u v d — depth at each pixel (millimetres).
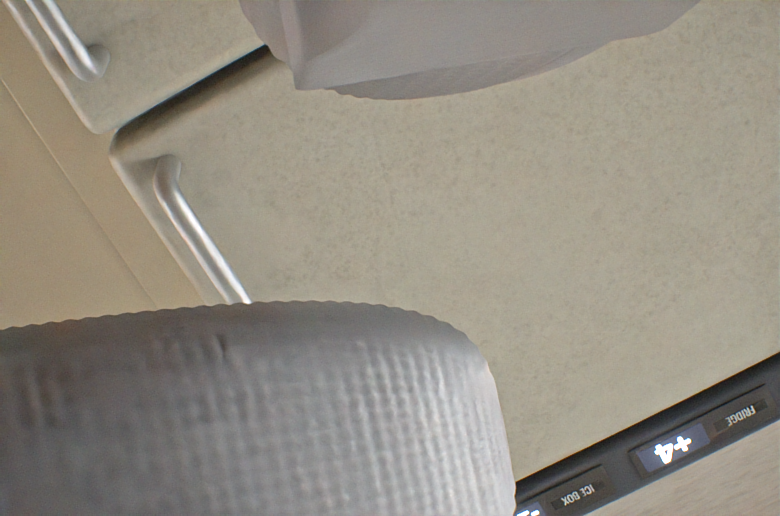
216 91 1218
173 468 84
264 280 1283
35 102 1760
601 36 57
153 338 87
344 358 90
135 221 1829
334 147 1235
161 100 1221
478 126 1231
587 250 1280
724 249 1283
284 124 1225
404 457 90
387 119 1226
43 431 83
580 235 1274
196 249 1211
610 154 1244
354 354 91
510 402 1340
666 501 2206
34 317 1885
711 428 1358
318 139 1232
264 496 86
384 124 1228
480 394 95
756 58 1212
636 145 1241
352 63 53
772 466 2187
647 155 1245
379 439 89
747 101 1227
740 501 2212
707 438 1362
